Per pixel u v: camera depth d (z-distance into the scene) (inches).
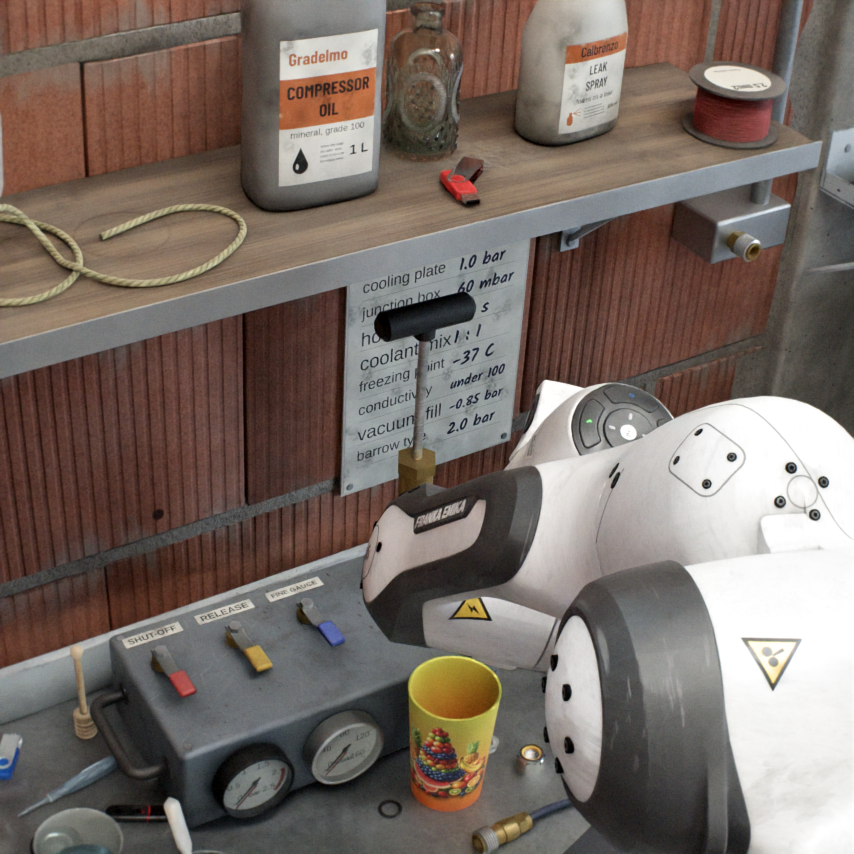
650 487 25.00
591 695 20.43
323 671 52.89
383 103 52.59
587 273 62.62
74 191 46.36
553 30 48.90
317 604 55.81
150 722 51.34
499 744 56.01
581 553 27.94
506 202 47.34
